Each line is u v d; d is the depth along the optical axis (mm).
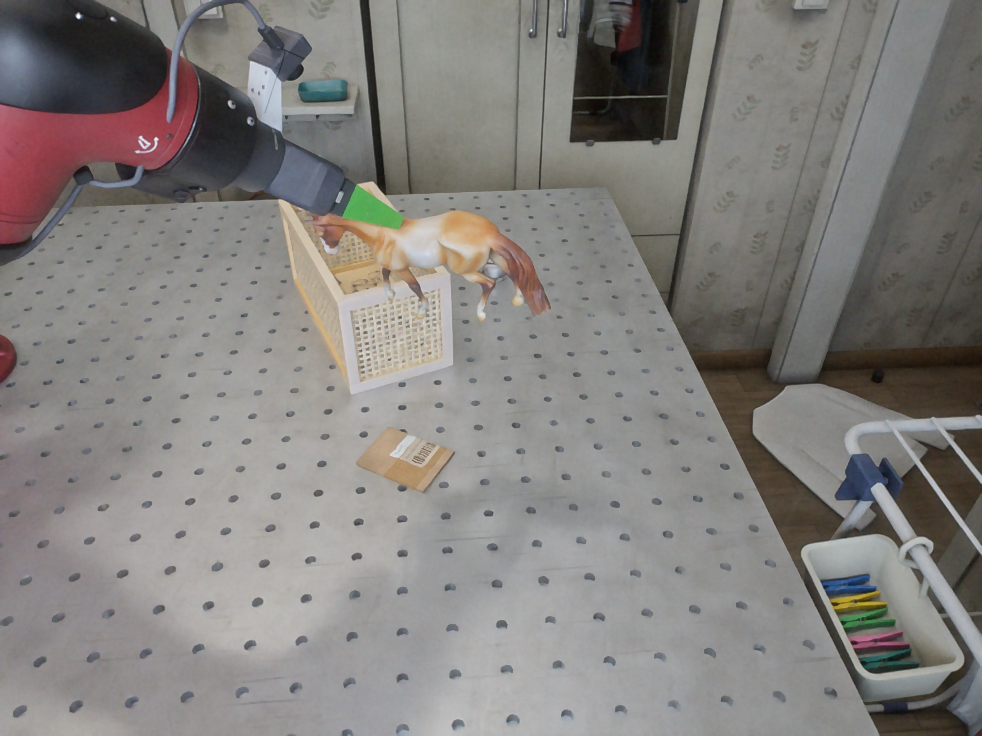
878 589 937
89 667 742
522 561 843
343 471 952
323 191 595
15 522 886
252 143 544
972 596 1539
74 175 521
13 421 1025
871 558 933
